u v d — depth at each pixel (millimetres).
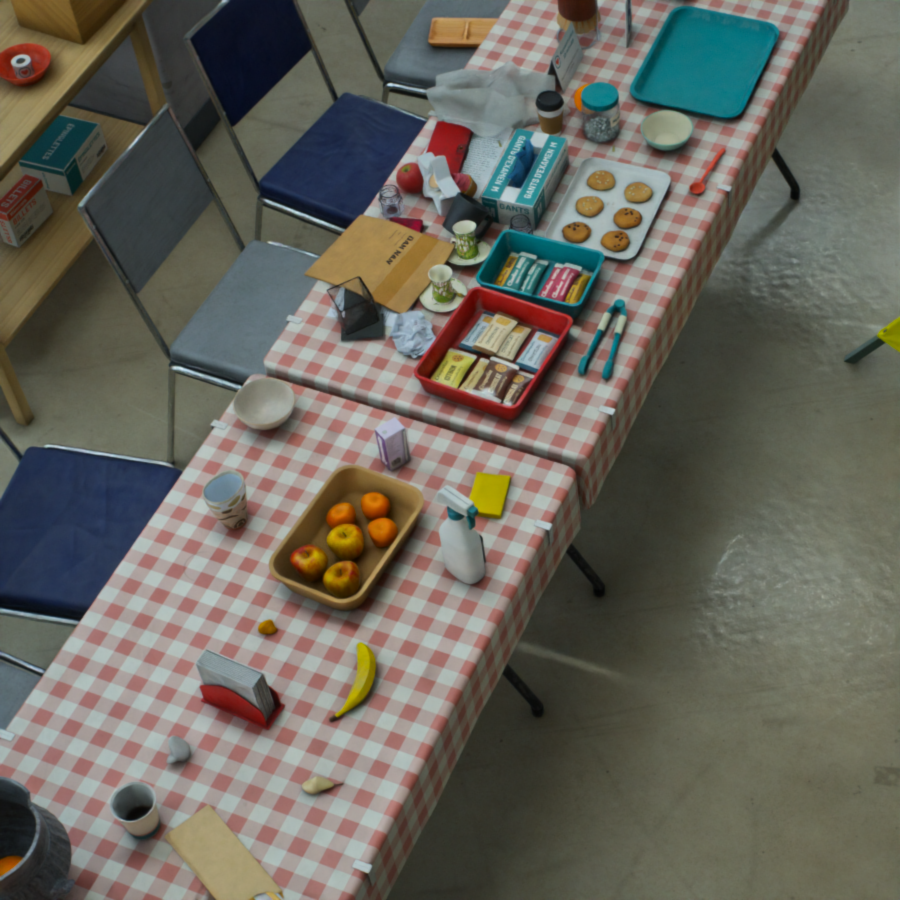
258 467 3806
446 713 3436
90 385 4948
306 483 3777
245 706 3396
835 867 4036
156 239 4354
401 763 3373
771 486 4683
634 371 3955
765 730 4250
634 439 4788
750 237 5229
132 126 5160
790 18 4653
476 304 4044
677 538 4590
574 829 4107
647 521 4625
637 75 4499
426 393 3918
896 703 4285
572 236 4175
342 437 3850
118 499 4122
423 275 4101
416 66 5010
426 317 4053
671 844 4079
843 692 4307
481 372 3917
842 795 4143
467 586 3611
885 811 4116
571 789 4169
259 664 3512
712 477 4705
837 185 5350
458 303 4064
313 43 4856
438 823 4124
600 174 4297
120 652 3536
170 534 3706
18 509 4112
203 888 3231
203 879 3238
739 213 4444
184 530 3711
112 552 4033
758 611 4451
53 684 3496
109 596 3617
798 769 4186
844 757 4202
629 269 4128
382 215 4253
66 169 4932
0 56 4582
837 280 5118
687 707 4292
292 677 3492
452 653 3517
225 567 3653
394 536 3646
